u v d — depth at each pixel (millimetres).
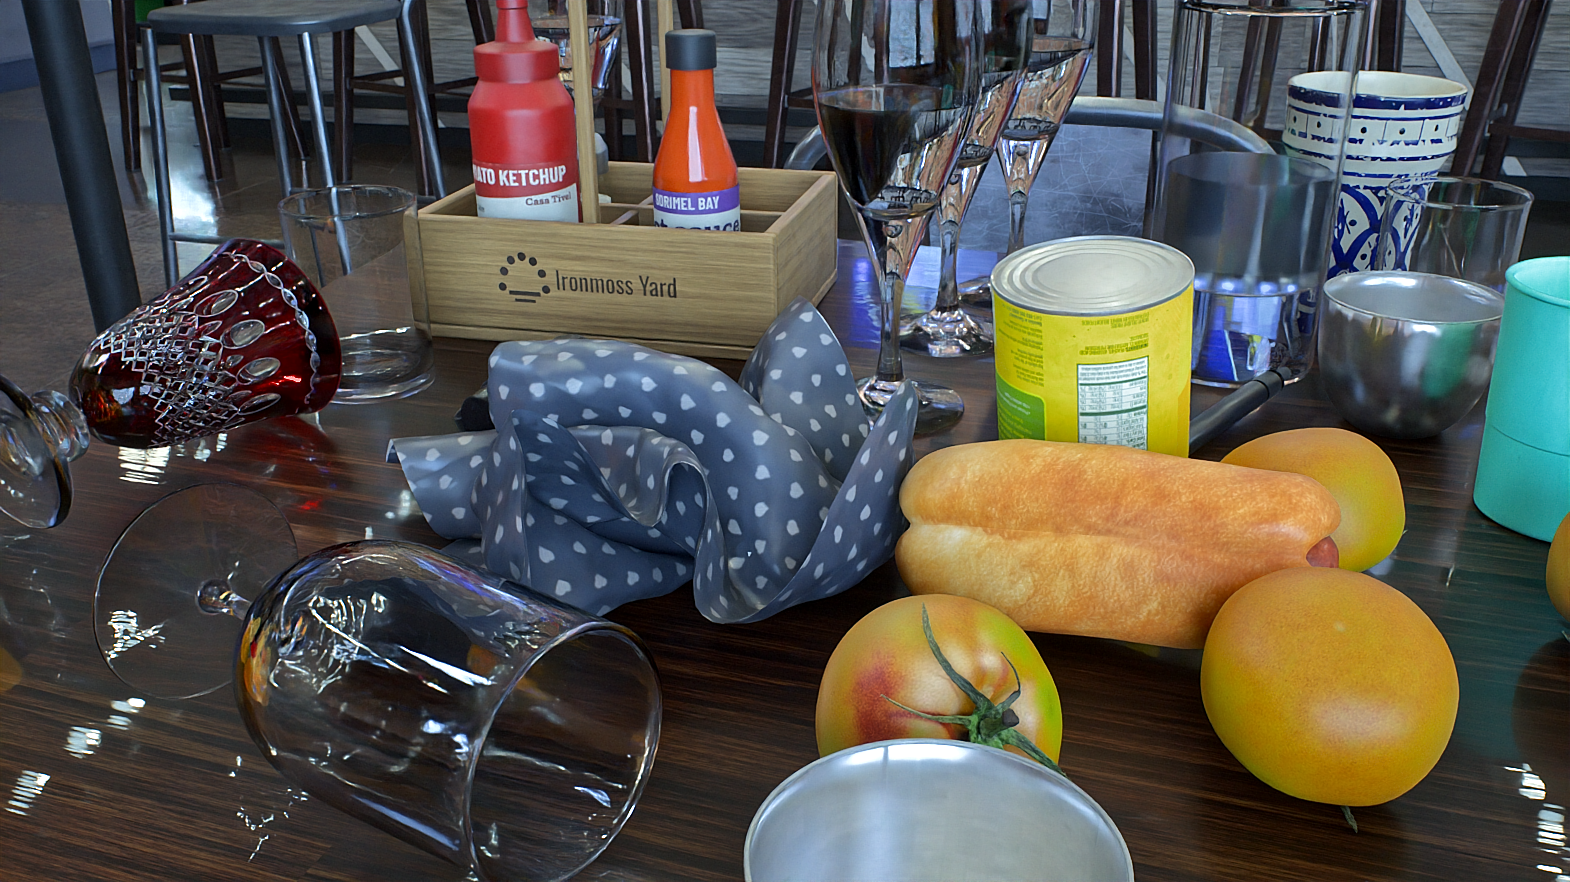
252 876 370
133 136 4718
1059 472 455
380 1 2641
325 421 665
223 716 438
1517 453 538
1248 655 378
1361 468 465
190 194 4437
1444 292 653
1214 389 695
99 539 552
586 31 699
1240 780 404
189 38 4447
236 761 417
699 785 404
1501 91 3833
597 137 832
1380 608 378
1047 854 312
